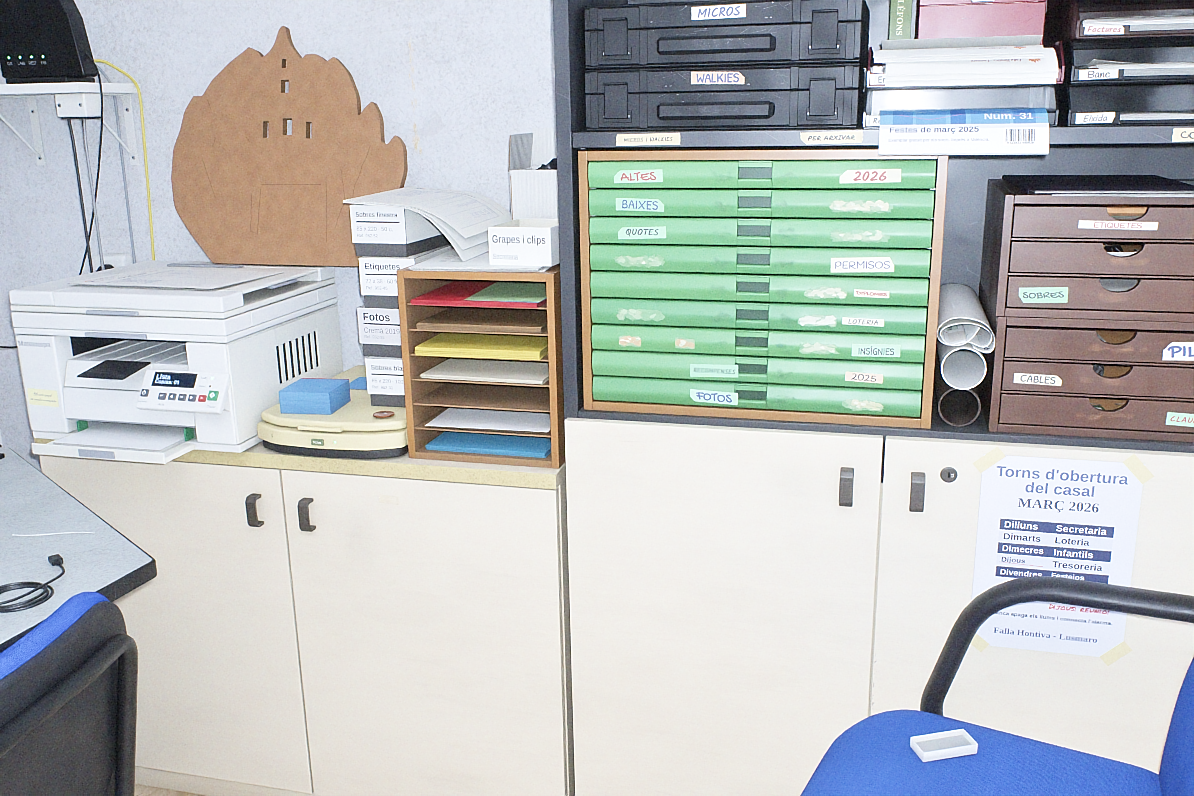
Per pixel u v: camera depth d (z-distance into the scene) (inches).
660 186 62.16
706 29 60.80
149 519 76.26
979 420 63.21
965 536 61.66
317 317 80.41
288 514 73.14
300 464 71.70
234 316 70.30
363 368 84.62
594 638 69.61
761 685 67.44
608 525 67.23
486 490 68.78
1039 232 57.73
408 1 78.19
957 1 60.03
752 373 63.71
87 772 47.94
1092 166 68.77
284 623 75.64
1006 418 60.62
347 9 79.51
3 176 90.97
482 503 69.10
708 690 68.48
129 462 75.40
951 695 64.40
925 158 58.01
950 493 61.23
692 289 63.03
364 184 79.50
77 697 45.78
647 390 65.39
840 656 65.57
